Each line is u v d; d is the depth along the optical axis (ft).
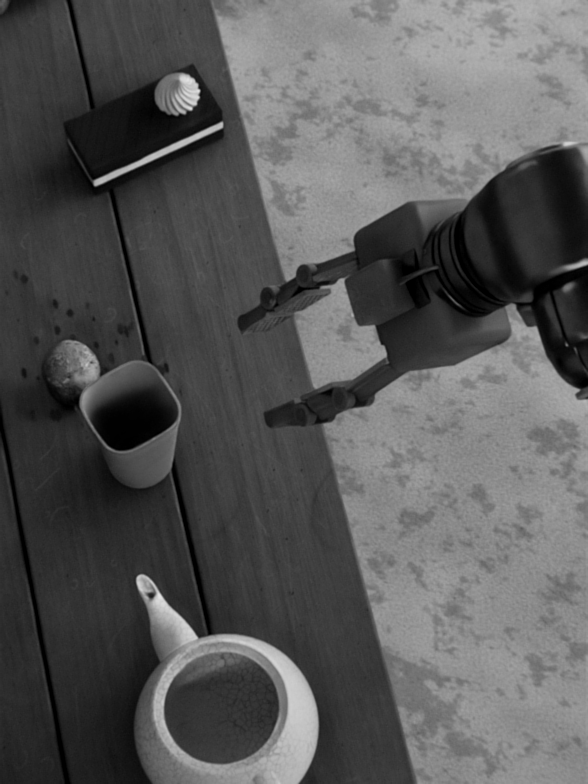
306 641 4.639
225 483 4.815
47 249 5.102
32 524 4.774
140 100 5.136
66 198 5.167
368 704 4.572
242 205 5.152
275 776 4.260
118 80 5.325
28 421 4.892
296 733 4.309
